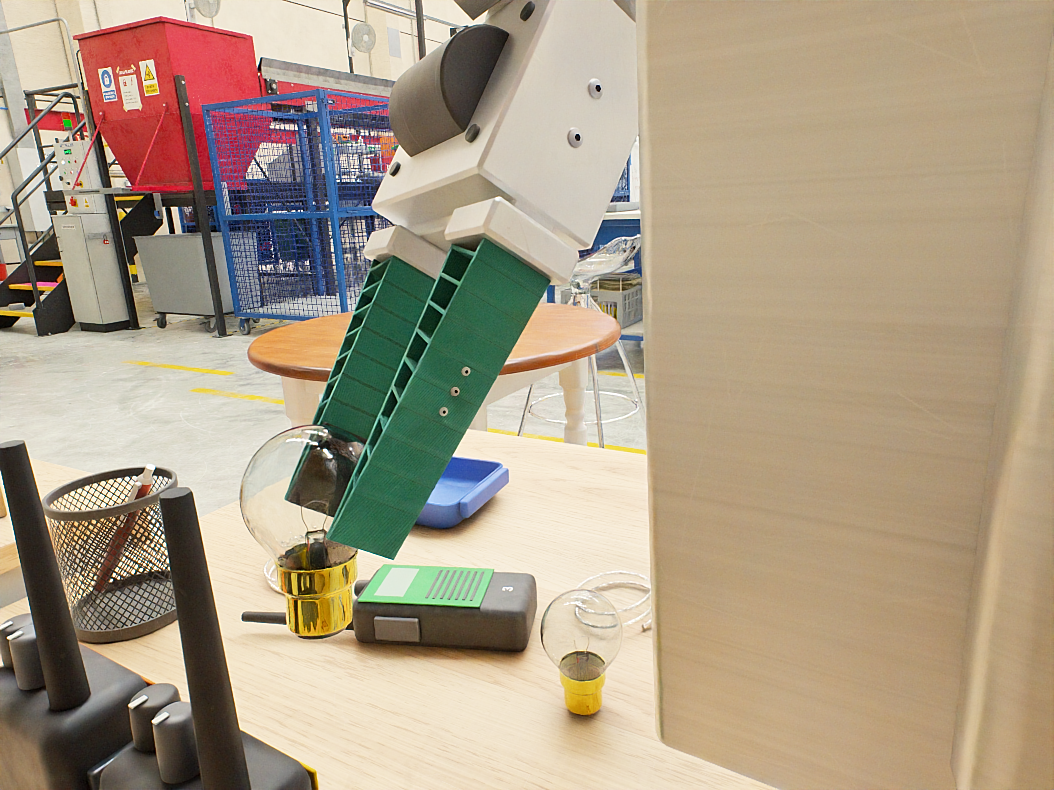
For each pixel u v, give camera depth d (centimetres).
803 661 18.4
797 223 15.2
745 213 15.6
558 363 128.7
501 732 39.7
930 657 16.6
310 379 125.2
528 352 129.3
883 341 15.0
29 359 529.2
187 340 579.0
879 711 17.7
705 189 15.9
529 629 46.7
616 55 23.6
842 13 13.6
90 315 629.6
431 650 47.0
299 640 48.8
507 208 21.2
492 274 21.9
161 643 49.3
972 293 14.0
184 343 566.7
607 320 157.8
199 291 600.3
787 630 18.3
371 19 1425.9
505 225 21.2
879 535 16.3
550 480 73.8
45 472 70.7
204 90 562.7
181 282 608.0
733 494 17.9
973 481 15.0
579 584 52.0
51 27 946.6
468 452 83.0
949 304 14.2
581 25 22.8
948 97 13.2
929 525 15.7
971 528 15.3
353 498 21.7
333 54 1366.0
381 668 45.5
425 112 24.4
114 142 596.7
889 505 16.0
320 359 131.1
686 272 16.7
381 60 1438.2
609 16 23.3
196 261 590.5
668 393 17.9
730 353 16.8
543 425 328.3
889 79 13.6
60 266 717.5
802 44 14.1
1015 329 12.5
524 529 63.3
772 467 17.1
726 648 19.5
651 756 37.6
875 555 16.5
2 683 23.0
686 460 18.3
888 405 15.4
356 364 27.2
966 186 13.5
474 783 36.4
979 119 13.1
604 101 23.5
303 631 23.8
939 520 15.6
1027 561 13.0
